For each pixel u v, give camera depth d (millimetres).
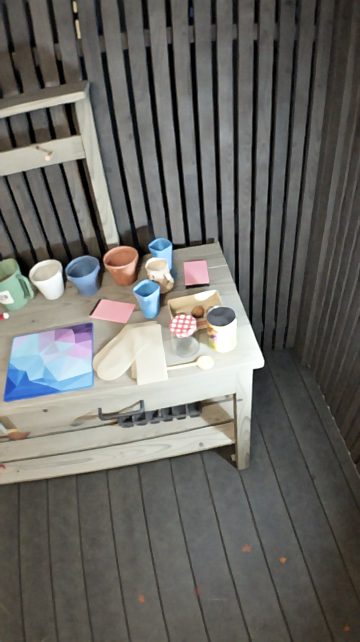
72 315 1126
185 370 995
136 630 1126
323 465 1632
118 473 1583
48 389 932
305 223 1491
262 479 1588
